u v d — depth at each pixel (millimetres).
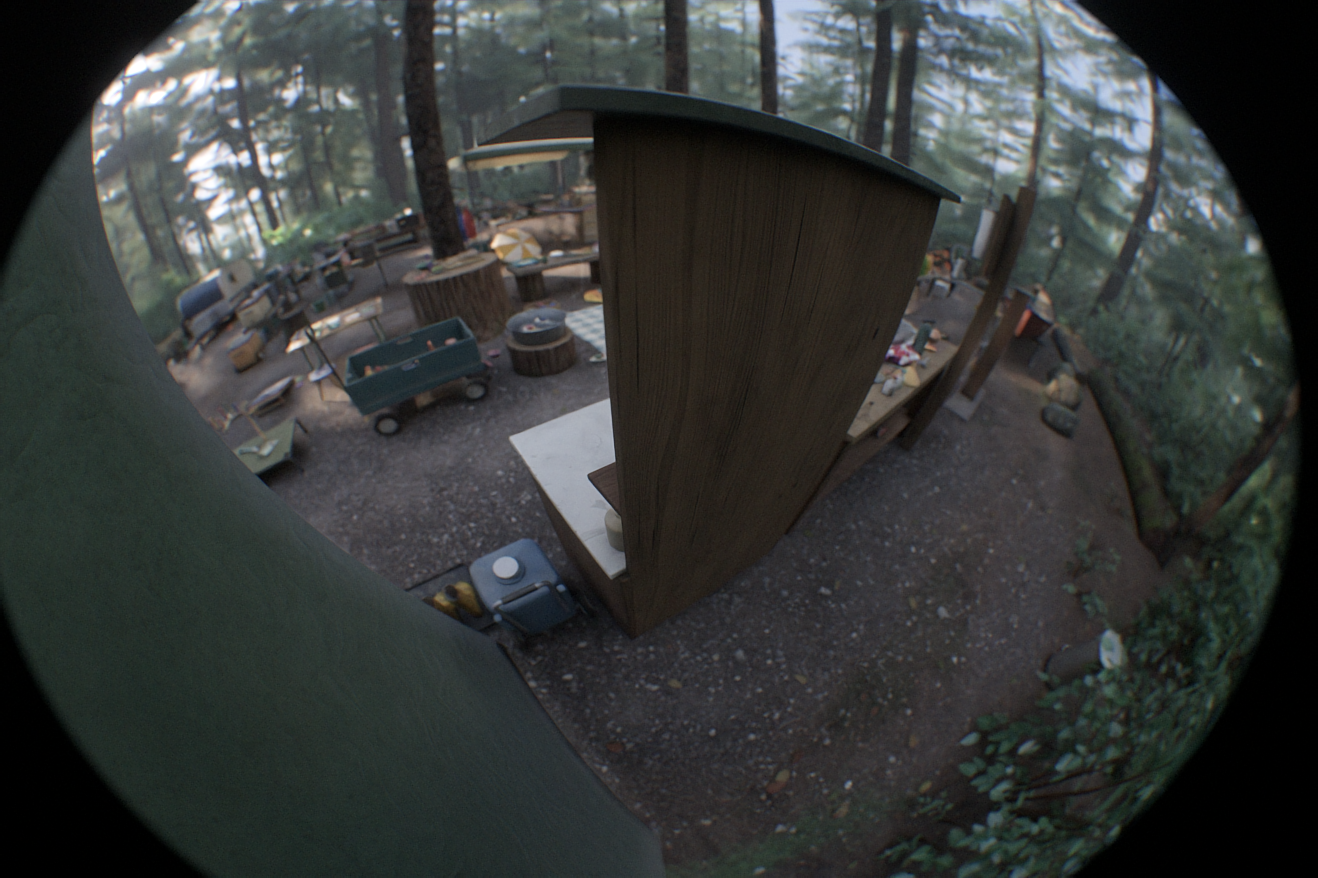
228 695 115
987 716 764
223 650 146
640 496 504
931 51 2816
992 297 1196
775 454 704
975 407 2427
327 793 118
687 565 902
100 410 85
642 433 409
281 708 164
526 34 7367
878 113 4761
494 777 395
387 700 348
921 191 388
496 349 3039
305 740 157
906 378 1298
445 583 1480
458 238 4124
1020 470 1888
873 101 4566
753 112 170
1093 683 433
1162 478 1458
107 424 94
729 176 236
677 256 272
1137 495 1362
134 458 126
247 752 85
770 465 731
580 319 3411
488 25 7617
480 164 5393
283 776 95
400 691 398
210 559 195
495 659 987
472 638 927
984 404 2493
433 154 3030
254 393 2808
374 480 1938
